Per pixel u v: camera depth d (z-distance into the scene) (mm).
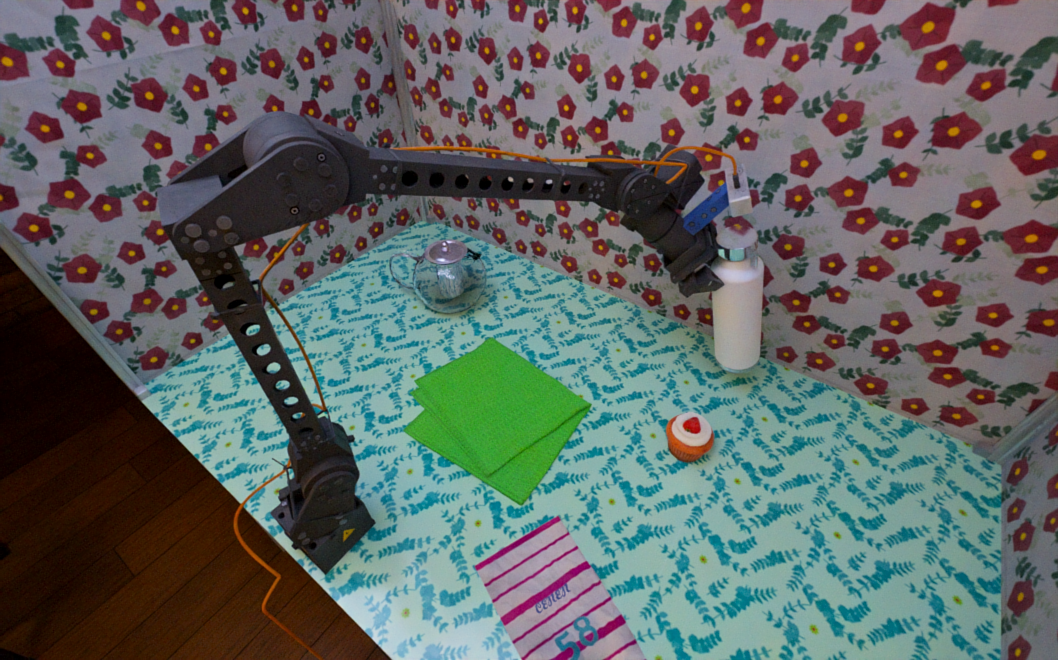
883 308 764
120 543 1402
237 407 874
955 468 771
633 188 590
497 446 791
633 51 771
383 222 1243
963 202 630
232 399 888
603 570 662
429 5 955
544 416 835
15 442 1660
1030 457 711
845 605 627
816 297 819
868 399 867
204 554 1376
